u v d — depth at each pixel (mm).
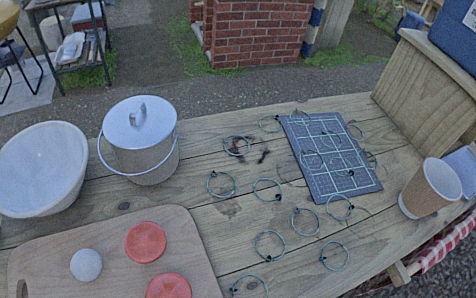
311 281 380
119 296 318
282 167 518
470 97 428
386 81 649
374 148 585
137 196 441
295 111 623
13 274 300
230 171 498
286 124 591
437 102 512
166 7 2960
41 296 292
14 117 1572
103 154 487
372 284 1154
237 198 464
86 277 295
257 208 455
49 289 302
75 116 1643
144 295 325
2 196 334
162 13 2826
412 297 1107
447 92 480
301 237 428
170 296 304
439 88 498
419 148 591
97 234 370
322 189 490
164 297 302
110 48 2149
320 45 2522
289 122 597
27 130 399
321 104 663
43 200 399
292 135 571
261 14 1833
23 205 367
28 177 411
